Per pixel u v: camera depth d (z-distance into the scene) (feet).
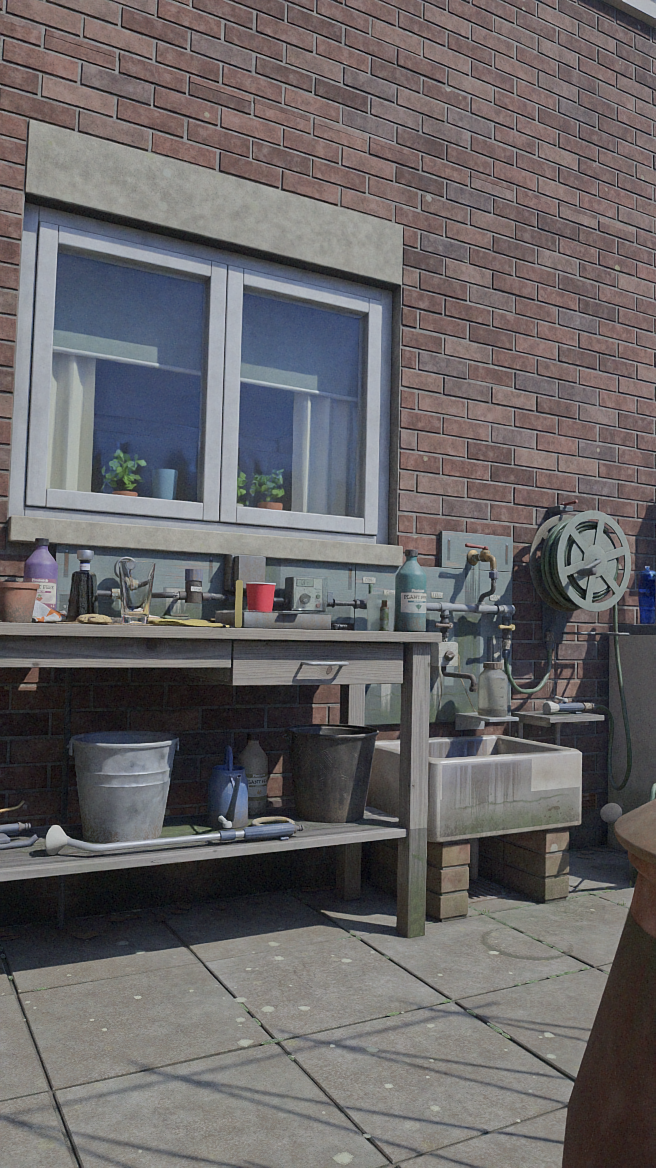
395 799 8.529
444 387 10.156
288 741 7.985
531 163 10.963
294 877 8.977
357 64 9.741
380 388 9.957
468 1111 4.843
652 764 10.479
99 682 8.105
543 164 11.064
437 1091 5.054
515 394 10.677
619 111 11.790
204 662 6.813
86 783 6.918
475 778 8.196
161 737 7.615
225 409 8.976
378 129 9.851
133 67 8.457
